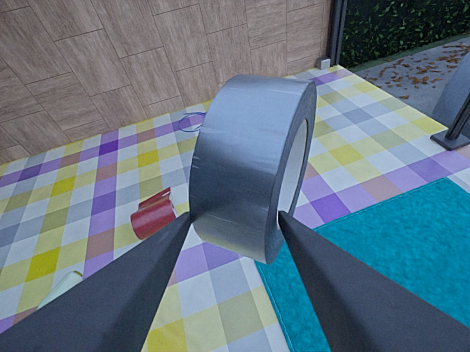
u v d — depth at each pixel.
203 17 0.770
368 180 0.580
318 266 0.083
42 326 0.054
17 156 0.869
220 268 0.488
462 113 0.567
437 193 0.524
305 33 0.907
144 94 0.867
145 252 0.093
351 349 0.058
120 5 0.687
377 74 2.446
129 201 0.651
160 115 0.937
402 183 0.560
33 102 0.775
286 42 0.907
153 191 0.663
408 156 0.612
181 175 0.690
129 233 0.580
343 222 0.511
